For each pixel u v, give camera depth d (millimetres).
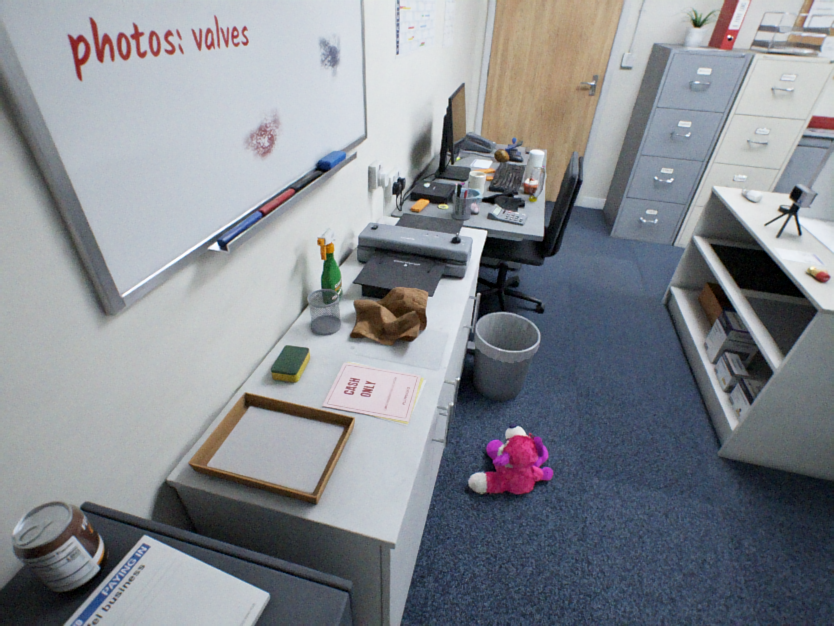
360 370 1063
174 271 735
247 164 885
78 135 543
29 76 479
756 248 2368
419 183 2127
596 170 3864
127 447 723
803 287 1481
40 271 538
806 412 1597
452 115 2001
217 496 795
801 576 1437
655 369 2244
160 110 655
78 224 558
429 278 1341
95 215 583
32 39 476
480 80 3679
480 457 1761
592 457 1785
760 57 2683
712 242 2407
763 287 2018
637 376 2194
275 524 823
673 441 1870
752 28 3087
